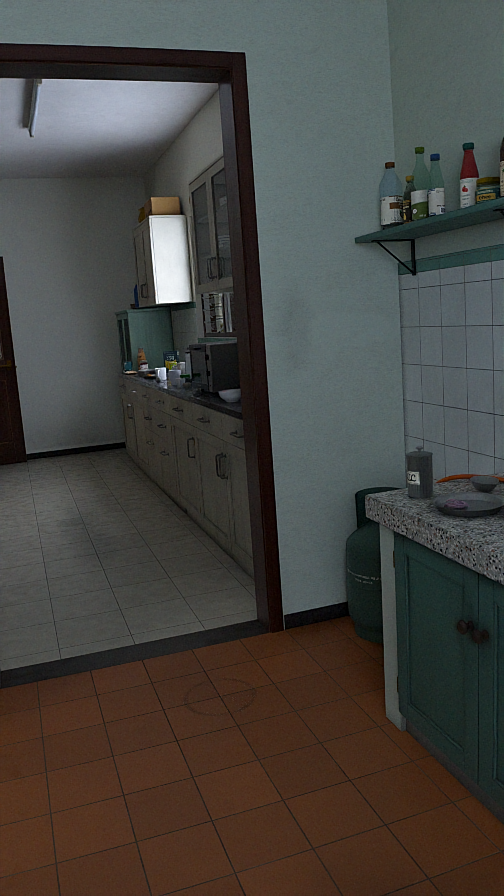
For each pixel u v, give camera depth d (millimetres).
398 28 2645
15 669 2730
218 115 4798
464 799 1820
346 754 2057
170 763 2073
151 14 2420
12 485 6158
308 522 2900
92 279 7334
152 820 1829
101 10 2365
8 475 6617
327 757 2050
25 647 2922
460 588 1740
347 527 2963
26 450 7361
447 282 2560
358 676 2505
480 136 2291
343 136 2714
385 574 2125
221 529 3825
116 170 6977
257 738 2172
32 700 2487
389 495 2066
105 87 4520
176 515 4818
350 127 2718
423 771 1950
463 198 2244
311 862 1644
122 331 7231
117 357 7533
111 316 7452
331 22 2634
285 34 2583
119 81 4429
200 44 2489
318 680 2499
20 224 7027
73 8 2335
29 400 7300
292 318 2752
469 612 1701
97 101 4791
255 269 2662
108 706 2418
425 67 2520
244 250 2647
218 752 2113
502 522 1733
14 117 4981
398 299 2891
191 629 2997
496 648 1619
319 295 2775
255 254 2654
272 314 2723
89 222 7242
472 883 1538
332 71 2663
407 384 2912
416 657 1990
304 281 2747
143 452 5934
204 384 4180
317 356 2809
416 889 1536
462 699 1787
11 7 2272
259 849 1699
